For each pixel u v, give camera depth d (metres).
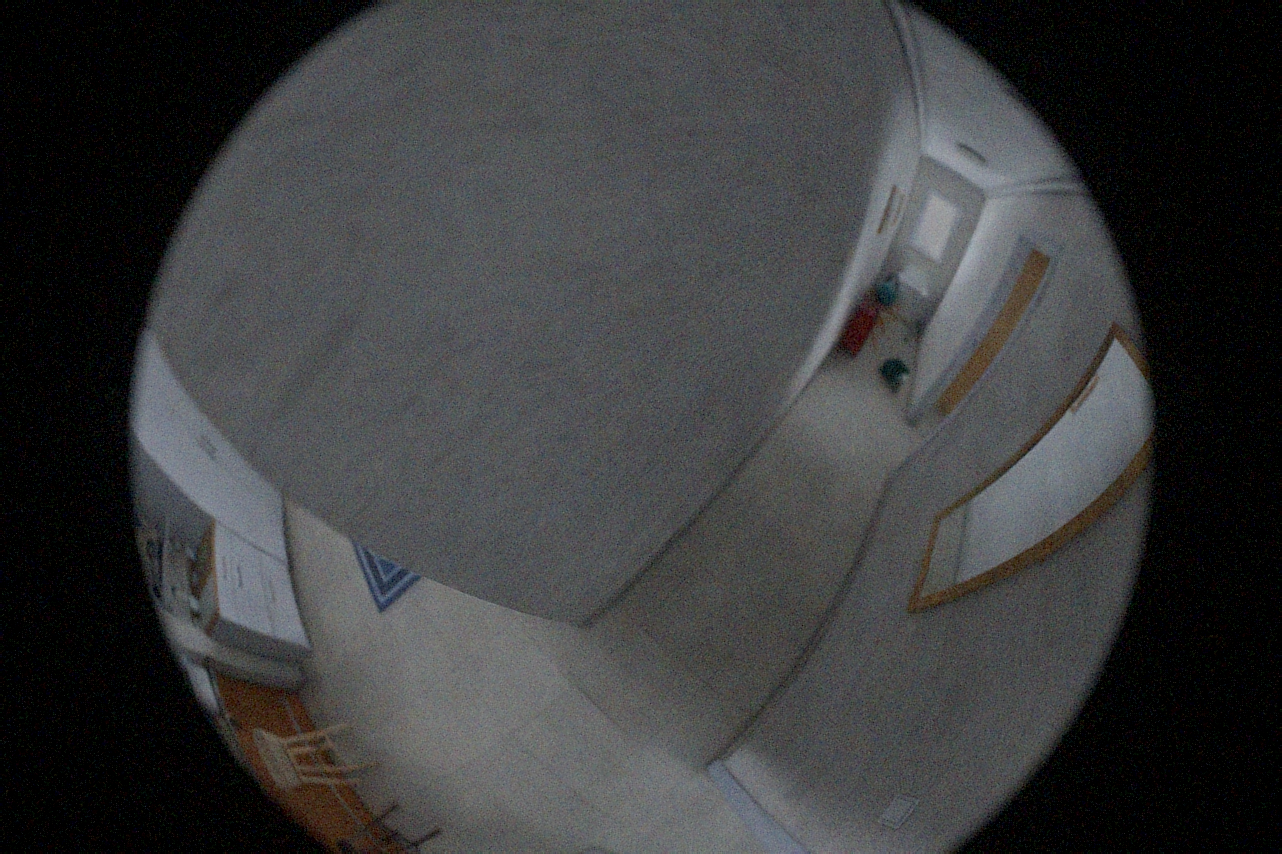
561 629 1.369
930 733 0.287
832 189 0.489
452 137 0.095
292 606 1.008
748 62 0.146
